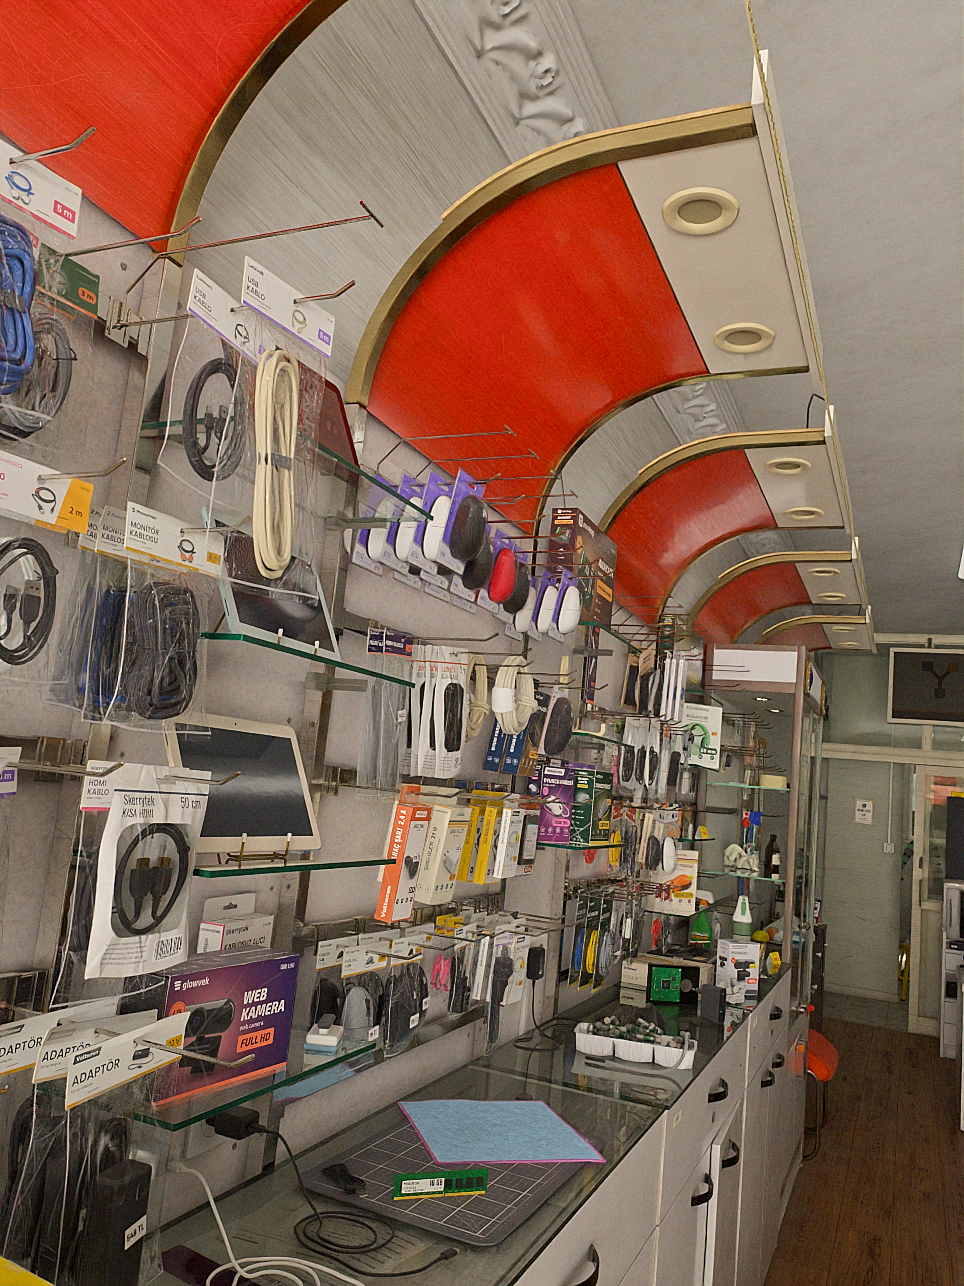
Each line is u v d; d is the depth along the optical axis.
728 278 1.678
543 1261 1.176
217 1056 1.035
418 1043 1.731
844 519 2.945
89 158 1.000
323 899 1.476
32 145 0.938
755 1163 2.822
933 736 12.338
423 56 1.728
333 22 1.467
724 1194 2.270
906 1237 3.616
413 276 1.476
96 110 0.995
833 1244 3.496
